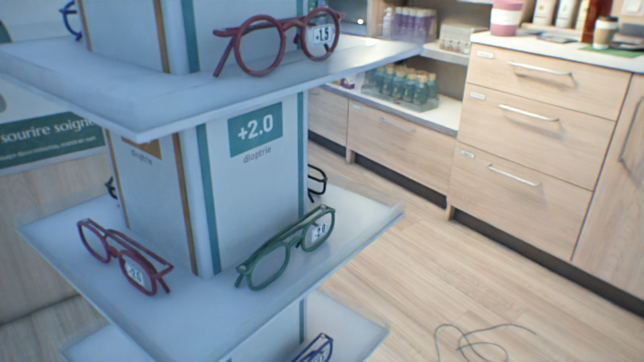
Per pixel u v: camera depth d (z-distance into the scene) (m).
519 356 1.471
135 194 0.448
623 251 1.572
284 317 0.545
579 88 1.540
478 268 1.880
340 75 0.349
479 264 1.904
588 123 1.548
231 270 0.432
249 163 0.416
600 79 1.480
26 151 1.409
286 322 0.552
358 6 2.880
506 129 1.801
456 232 2.118
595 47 1.561
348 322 0.633
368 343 0.600
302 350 0.550
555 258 1.848
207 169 0.378
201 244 0.400
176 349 0.346
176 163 0.374
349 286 1.768
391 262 1.908
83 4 0.383
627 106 1.439
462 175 2.036
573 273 1.803
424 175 2.286
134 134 0.228
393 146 2.404
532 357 1.468
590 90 1.514
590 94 1.517
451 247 2.010
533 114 1.659
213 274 0.423
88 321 1.579
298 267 0.437
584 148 1.582
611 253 1.606
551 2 1.890
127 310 0.382
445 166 2.162
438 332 1.561
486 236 2.092
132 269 0.394
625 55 1.469
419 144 2.255
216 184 0.391
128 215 0.479
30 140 1.405
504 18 1.721
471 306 1.677
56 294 1.643
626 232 1.547
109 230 0.446
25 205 1.466
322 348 0.544
